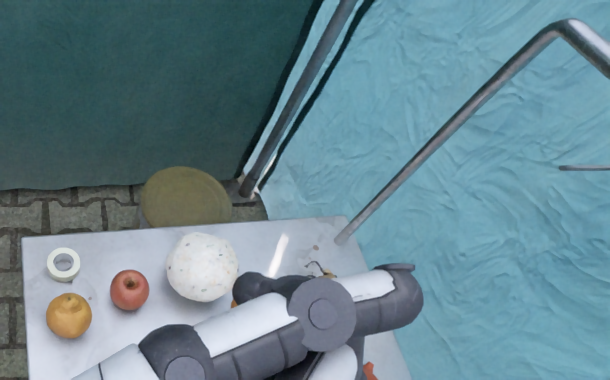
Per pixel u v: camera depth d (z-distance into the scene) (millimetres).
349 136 1252
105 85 1361
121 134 1560
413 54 975
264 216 1833
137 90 1391
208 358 138
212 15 1194
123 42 1231
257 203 1863
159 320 743
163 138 1607
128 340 724
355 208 1244
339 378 148
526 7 741
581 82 668
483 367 876
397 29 1011
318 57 1252
